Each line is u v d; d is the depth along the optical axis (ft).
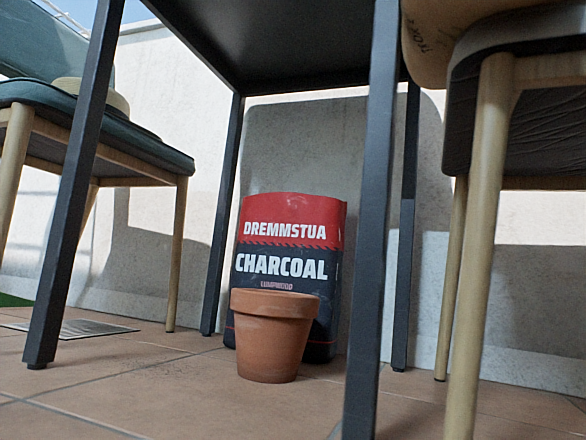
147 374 1.824
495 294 2.537
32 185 4.543
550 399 2.156
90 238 4.025
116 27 2.041
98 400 1.429
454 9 1.120
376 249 1.235
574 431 1.653
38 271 4.222
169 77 4.044
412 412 1.663
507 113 1.176
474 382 1.061
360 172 3.053
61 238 1.794
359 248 1.256
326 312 2.461
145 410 1.377
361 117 3.140
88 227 4.066
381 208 1.255
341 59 2.874
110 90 2.750
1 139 2.751
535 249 2.501
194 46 2.706
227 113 3.664
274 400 1.635
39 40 3.215
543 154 1.979
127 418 1.292
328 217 2.562
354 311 1.223
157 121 3.986
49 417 1.243
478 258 1.109
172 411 1.393
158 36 4.226
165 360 2.128
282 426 1.359
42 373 1.683
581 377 2.289
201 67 3.902
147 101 4.097
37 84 2.047
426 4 1.138
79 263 4.015
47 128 2.215
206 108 3.773
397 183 2.925
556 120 1.603
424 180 2.853
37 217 4.401
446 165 2.304
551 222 2.496
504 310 2.500
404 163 2.671
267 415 1.451
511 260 2.540
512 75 1.195
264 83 3.281
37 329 1.734
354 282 1.242
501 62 1.193
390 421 1.522
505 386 2.352
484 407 1.854
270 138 3.429
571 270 2.407
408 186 2.630
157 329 3.113
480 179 1.153
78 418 1.263
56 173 3.283
